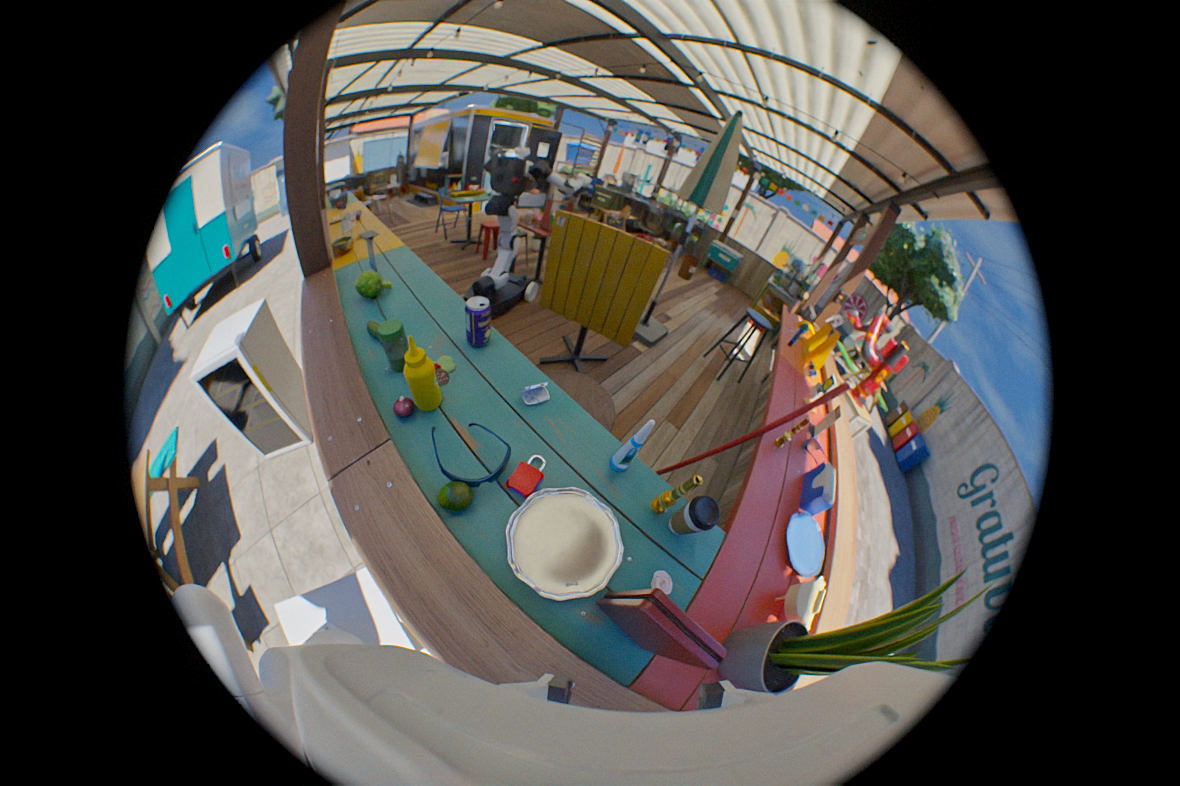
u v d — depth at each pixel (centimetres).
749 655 23.1
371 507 30.1
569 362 208.7
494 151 506.5
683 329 297.6
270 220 358.6
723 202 151.3
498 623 26.0
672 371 237.3
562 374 95.3
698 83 106.8
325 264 63.0
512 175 139.3
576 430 56.5
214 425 58.9
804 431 81.0
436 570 28.3
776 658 20.0
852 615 100.4
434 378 45.5
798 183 303.4
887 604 99.7
